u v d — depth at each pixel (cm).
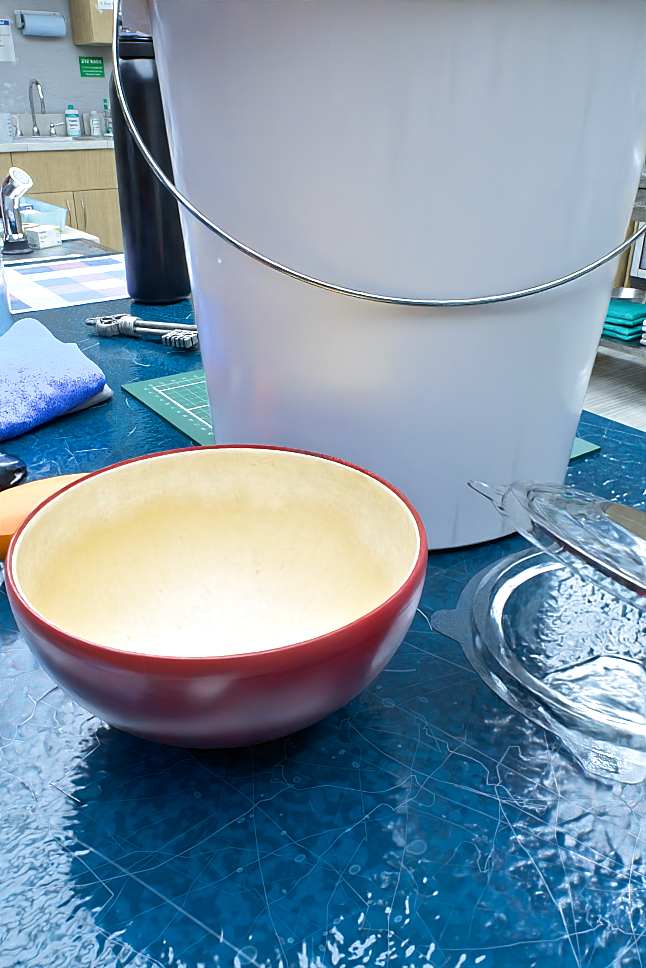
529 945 22.0
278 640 32.7
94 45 467.3
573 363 38.3
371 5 27.8
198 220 36.8
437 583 38.2
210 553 35.0
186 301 89.5
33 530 28.7
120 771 27.5
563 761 28.1
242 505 35.3
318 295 33.9
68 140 463.5
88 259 111.2
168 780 27.2
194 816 25.8
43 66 458.0
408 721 29.8
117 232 457.2
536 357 36.1
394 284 32.8
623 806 26.3
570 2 28.4
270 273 34.5
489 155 30.4
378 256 32.3
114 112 79.5
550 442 40.0
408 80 28.9
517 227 32.2
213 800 26.4
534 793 26.8
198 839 25.1
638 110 33.1
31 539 28.5
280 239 33.4
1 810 26.0
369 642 23.6
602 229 35.0
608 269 37.3
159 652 31.7
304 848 24.8
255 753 28.3
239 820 25.7
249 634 33.1
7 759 28.0
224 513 35.3
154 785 27.0
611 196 34.3
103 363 68.9
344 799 26.5
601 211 34.3
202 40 31.6
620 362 374.7
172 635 32.6
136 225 83.5
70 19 457.4
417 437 36.6
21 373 54.8
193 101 33.5
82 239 142.2
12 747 28.5
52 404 55.1
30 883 23.6
